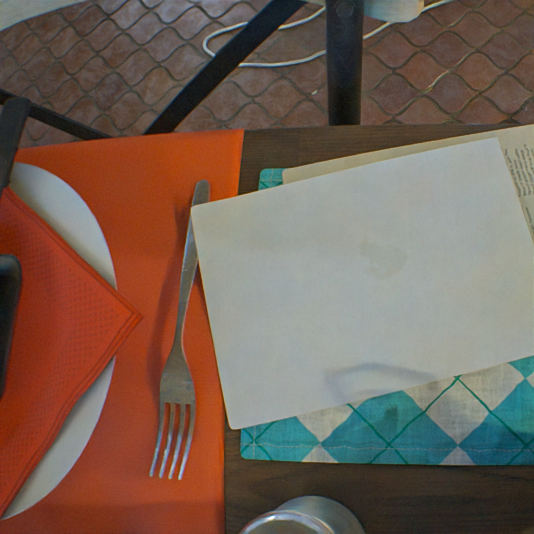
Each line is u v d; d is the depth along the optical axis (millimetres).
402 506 383
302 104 1326
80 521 367
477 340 411
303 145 447
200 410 393
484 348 410
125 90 1326
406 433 394
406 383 402
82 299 386
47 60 1349
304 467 387
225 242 421
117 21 1383
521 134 455
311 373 401
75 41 1365
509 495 387
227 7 1396
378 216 432
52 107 1312
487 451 393
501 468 392
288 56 1360
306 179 436
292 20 1388
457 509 384
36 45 1363
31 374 381
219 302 411
